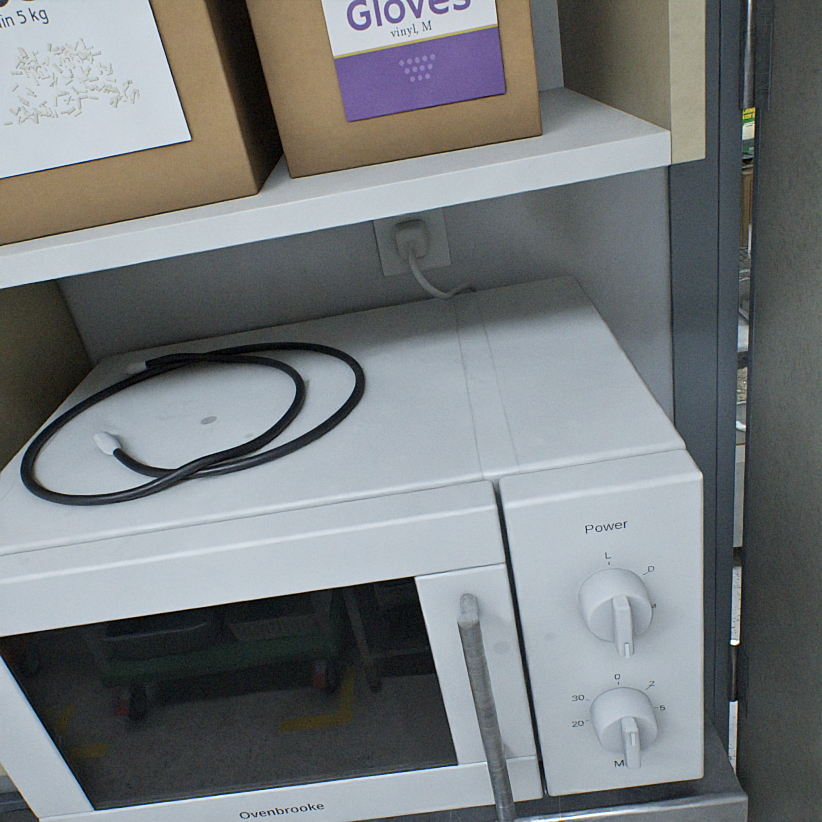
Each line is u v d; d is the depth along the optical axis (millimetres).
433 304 718
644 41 413
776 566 806
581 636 462
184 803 536
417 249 695
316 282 763
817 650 735
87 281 760
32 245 436
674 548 431
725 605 957
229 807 538
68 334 761
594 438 455
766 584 845
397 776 524
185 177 441
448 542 427
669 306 778
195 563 433
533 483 428
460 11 420
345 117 454
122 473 526
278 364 637
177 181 442
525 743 508
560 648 467
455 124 451
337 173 466
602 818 527
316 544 427
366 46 433
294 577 438
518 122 448
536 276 761
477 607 451
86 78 413
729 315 770
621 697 476
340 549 429
